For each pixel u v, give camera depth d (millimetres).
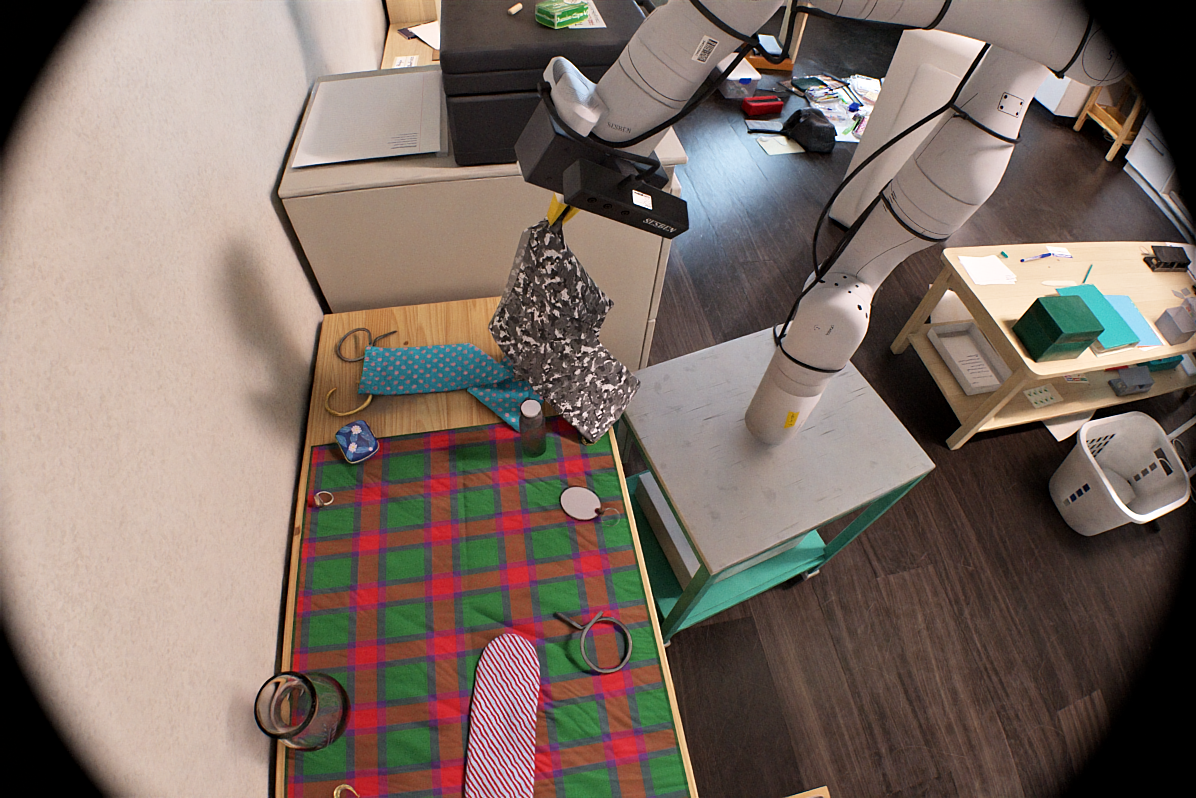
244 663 526
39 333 316
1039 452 1708
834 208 2314
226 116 616
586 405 745
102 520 360
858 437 947
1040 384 1728
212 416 539
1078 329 1256
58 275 337
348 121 831
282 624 628
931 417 1781
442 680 581
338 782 515
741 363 1037
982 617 1390
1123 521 1361
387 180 750
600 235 893
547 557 666
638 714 567
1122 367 1784
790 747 1212
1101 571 1459
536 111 480
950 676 1301
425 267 884
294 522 711
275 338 721
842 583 1449
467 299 957
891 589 1439
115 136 405
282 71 811
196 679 439
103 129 388
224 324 585
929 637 1361
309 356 843
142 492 412
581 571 658
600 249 917
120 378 401
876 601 1419
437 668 588
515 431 770
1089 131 3241
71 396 343
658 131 452
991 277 1536
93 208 378
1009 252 1618
